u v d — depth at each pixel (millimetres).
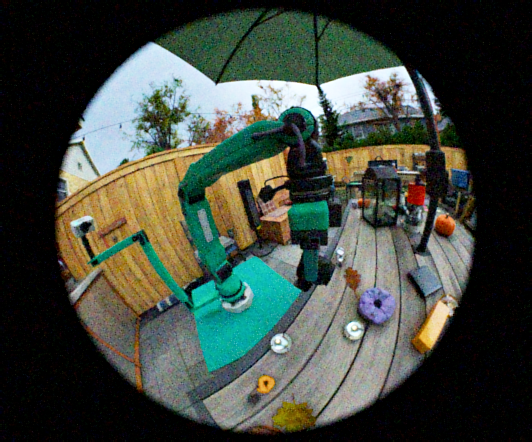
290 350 169
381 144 3400
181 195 284
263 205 2164
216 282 448
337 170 5114
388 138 3012
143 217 946
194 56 215
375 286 232
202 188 292
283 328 228
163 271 330
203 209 339
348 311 211
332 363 111
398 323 107
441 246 142
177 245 1270
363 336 137
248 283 622
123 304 573
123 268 723
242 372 129
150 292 952
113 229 649
